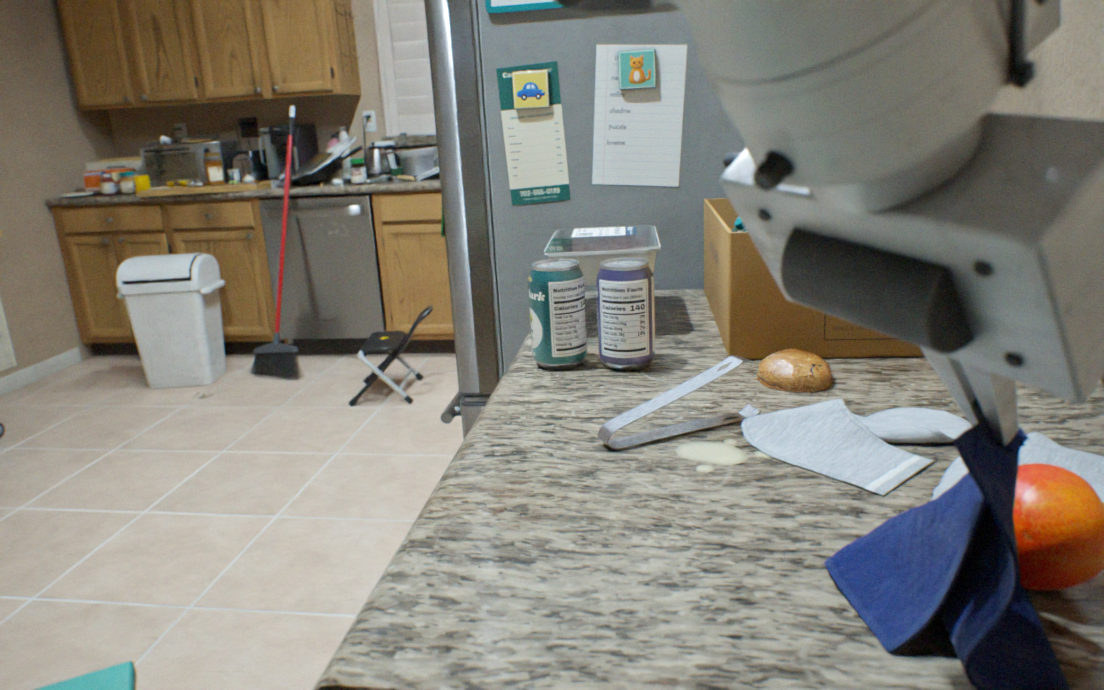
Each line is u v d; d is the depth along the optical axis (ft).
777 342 2.887
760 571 1.603
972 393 1.233
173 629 6.380
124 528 8.097
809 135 0.789
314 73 13.287
